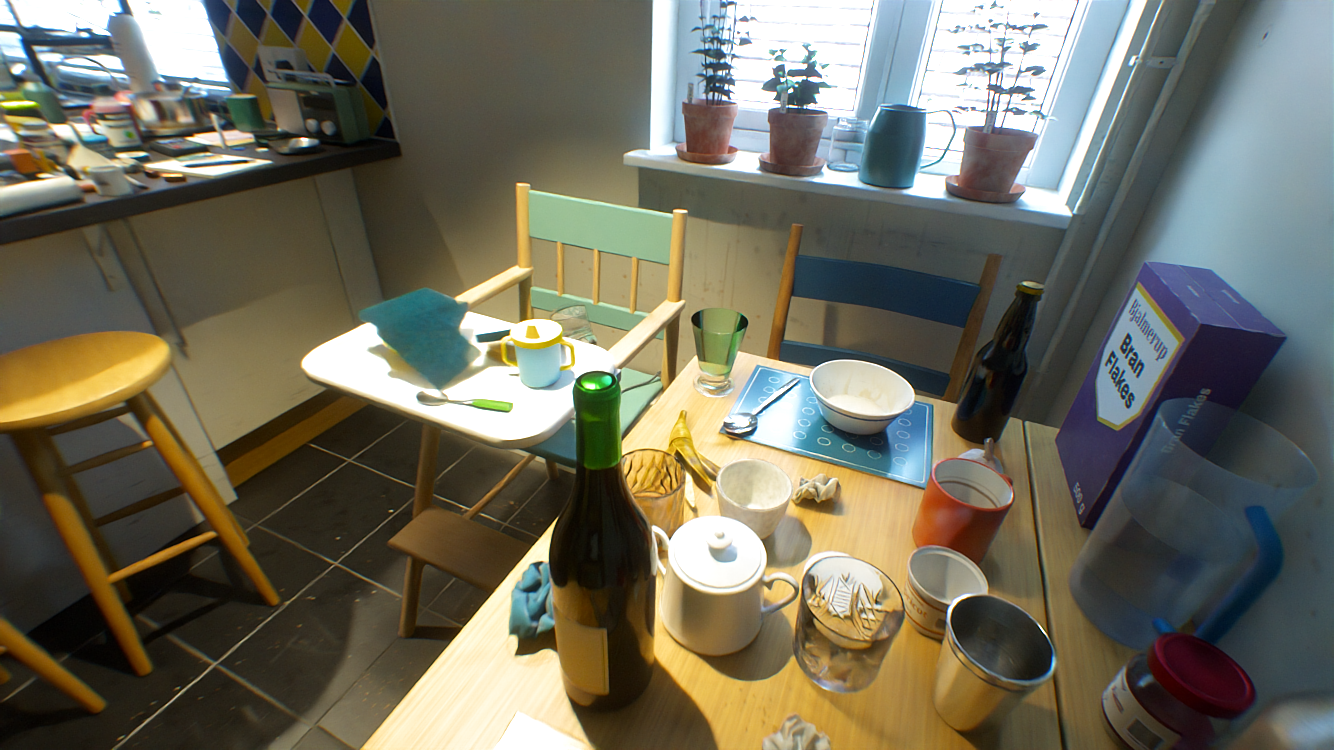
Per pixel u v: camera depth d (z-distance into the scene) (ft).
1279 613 1.566
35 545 4.195
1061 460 2.564
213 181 4.013
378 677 4.110
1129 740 1.505
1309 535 1.537
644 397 3.917
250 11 5.282
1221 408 1.856
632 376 4.138
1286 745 1.014
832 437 2.639
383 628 4.432
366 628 4.427
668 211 4.533
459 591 4.737
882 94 3.934
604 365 3.016
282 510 5.410
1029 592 1.965
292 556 4.969
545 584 1.870
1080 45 3.400
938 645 1.785
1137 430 1.983
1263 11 2.557
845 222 4.018
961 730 1.558
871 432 2.599
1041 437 2.717
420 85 4.932
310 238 5.518
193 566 4.843
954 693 1.508
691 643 1.722
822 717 1.588
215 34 5.597
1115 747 1.549
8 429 3.029
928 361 4.242
